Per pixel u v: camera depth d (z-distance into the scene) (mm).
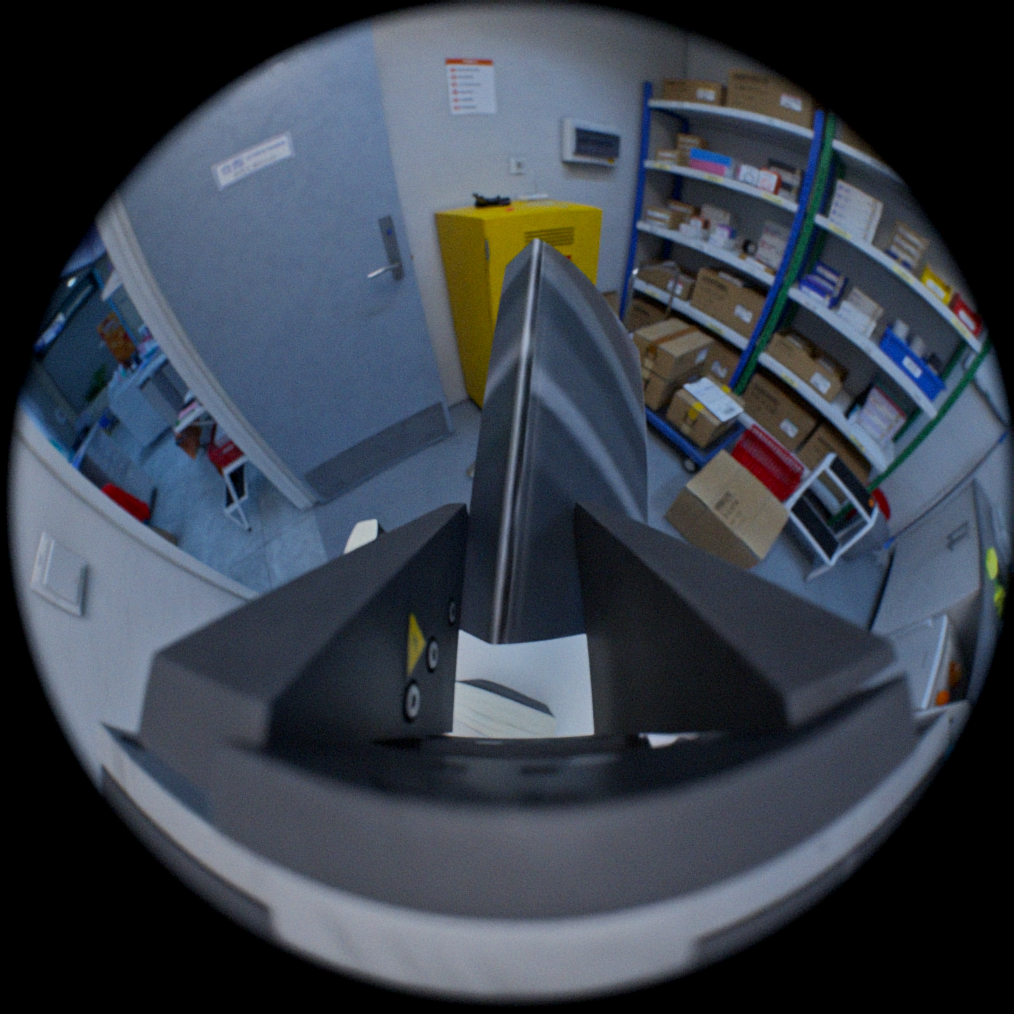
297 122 333
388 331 1120
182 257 431
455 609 87
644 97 686
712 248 1154
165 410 1406
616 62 491
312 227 654
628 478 151
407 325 1148
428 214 981
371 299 979
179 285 485
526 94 630
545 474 106
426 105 561
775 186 658
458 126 692
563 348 119
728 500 1161
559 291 123
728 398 1391
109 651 155
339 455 1412
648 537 61
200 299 572
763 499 1153
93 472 1003
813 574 1124
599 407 133
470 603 104
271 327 818
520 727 247
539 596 100
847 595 1100
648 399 1578
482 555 103
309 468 1350
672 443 1679
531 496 102
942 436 635
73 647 96
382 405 1367
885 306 686
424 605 58
